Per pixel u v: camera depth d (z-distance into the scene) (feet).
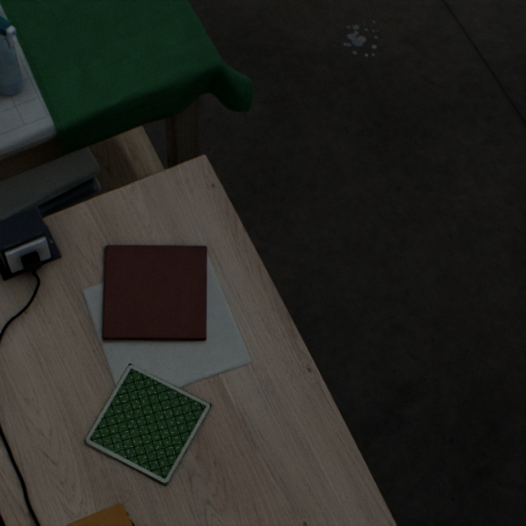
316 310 10.519
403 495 10.033
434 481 10.065
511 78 11.231
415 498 10.024
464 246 10.695
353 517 7.289
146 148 10.004
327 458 7.398
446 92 11.178
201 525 7.284
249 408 7.495
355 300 10.545
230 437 7.442
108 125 7.943
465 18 11.443
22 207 9.438
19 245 7.476
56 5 8.014
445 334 10.447
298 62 11.279
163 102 7.960
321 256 10.670
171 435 7.423
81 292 7.730
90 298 7.717
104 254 7.808
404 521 9.968
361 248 10.692
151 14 7.979
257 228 10.755
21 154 8.132
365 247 10.694
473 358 10.381
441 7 11.482
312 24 11.413
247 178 10.905
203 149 10.998
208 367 7.574
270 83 11.208
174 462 7.374
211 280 7.746
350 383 10.322
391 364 10.369
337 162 10.950
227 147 11.002
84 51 7.893
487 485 10.050
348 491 7.336
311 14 11.450
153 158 9.975
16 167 8.258
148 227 7.862
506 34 11.388
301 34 11.377
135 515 7.305
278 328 7.647
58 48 7.904
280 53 11.311
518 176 10.907
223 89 8.069
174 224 7.867
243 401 7.508
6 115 7.754
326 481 7.356
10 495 7.347
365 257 10.665
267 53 11.311
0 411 7.504
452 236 10.724
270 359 7.587
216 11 11.465
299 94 11.170
